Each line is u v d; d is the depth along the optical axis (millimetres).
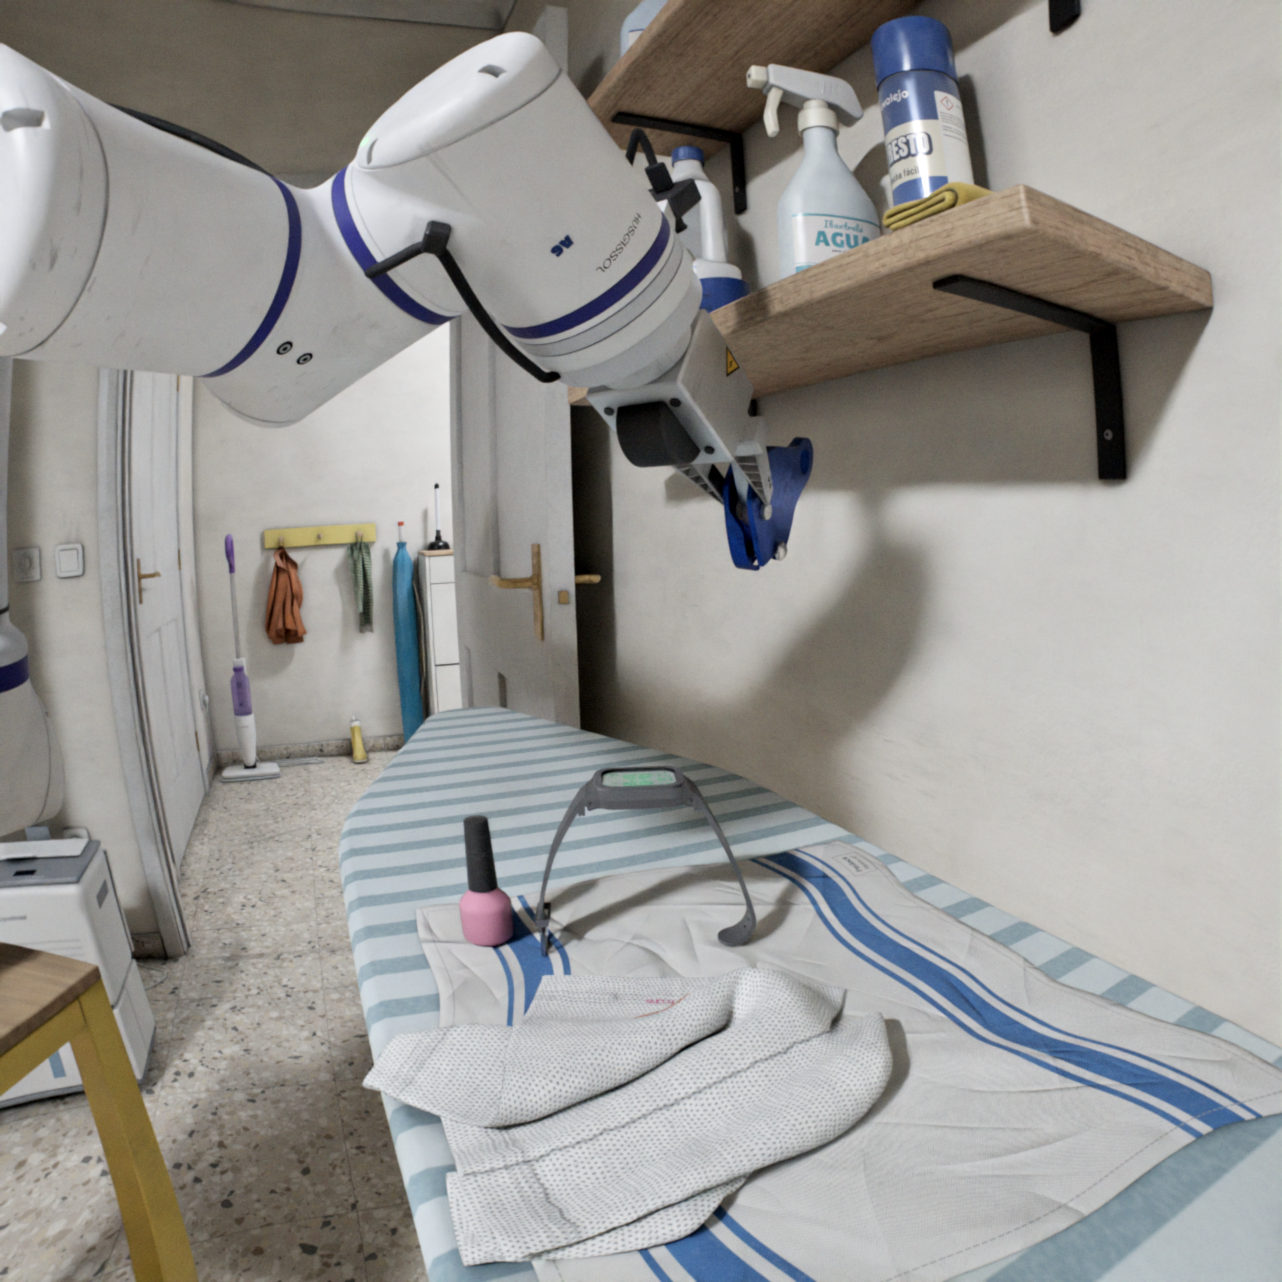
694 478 528
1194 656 420
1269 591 365
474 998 371
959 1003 345
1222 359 373
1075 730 518
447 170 281
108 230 203
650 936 440
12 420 1531
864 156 649
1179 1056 267
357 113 1760
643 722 1268
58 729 1670
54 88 186
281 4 1614
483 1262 197
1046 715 544
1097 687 498
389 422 3799
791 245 563
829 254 555
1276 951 358
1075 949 376
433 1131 270
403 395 3808
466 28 1825
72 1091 1197
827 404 764
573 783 722
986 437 576
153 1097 1255
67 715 1679
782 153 768
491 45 282
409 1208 1071
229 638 3615
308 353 335
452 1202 228
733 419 453
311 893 2325
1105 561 484
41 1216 982
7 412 590
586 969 403
